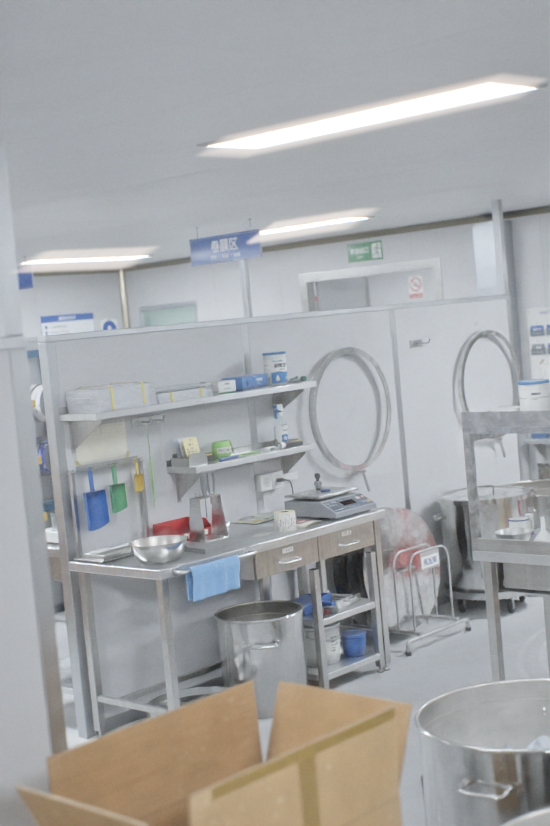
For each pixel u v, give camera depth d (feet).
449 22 9.481
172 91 11.240
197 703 9.258
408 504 24.783
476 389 26.506
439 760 11.732
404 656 21.988
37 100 11.080
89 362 19.249
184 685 20.508
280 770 7.946
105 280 40.789
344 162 17.818
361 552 22.782
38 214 21.249
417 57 10.714
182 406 19.468
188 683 20.571
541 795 11.193
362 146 16.246
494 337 27.016
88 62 9.722
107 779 8.651
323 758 8.232
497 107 13.960
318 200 23.451
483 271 31.522
